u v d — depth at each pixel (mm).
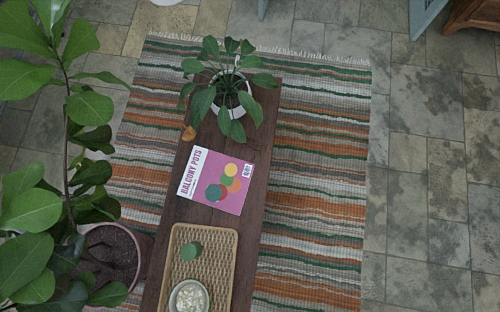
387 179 1497
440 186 1482
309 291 1354
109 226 1147
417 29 1622
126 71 1701
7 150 1579
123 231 1141
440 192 1474
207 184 1032
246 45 940
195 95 876
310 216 1448
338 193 1476
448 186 1481
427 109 1600
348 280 1364
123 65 1712
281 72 1674
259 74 902
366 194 1478
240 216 1004
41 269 638
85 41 819
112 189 1504
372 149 1543
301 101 1622
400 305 1336
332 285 1360
